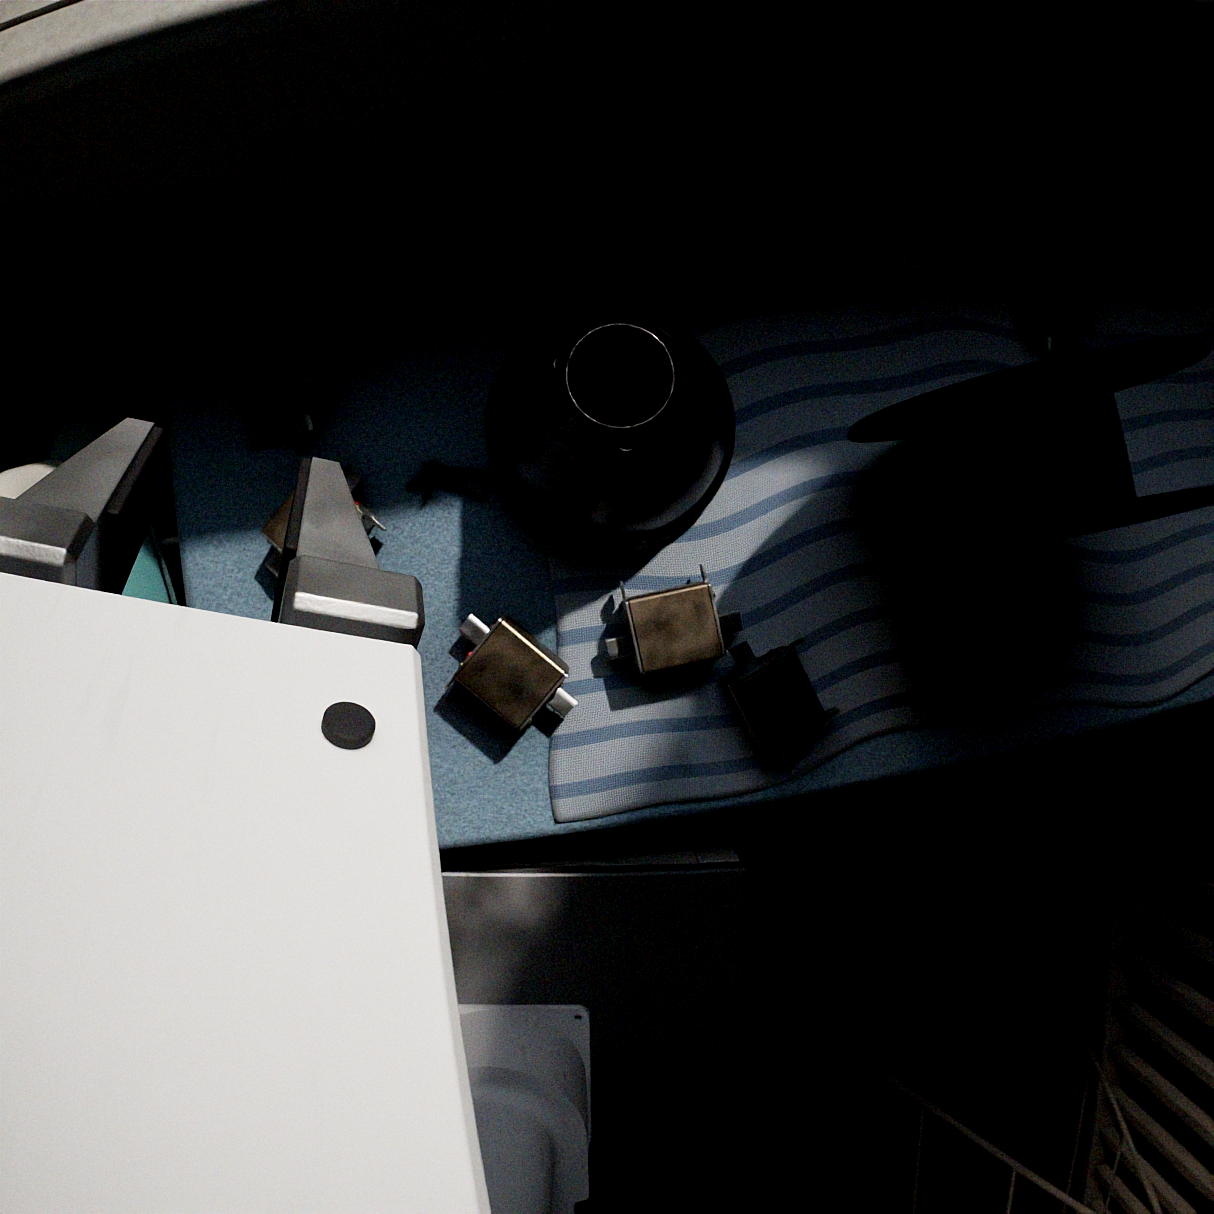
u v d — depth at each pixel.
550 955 0.501
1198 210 0.576
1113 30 0.329
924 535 0.472
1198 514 0.483
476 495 0.454
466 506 0.460
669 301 0.462
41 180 0.348
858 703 0.472
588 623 0.463
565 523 0.429
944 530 0.473
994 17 0.328
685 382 0.359
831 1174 1.390
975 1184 1.409
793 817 1.368
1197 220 0.600
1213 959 1.074
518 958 0.500
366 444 0.456
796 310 0.466
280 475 0.454
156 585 0.450
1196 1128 1.066
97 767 0.064
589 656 0.463
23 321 0.515
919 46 0.358
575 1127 0.428
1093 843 1.400
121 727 0.069
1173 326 0.479
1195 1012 1.110
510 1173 0.358
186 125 0.342
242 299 0.451
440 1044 0.058
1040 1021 1.405
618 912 0.502
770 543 0.468
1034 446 0.334
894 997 1.386
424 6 0.296
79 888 0.055
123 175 0.370
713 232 0.463
